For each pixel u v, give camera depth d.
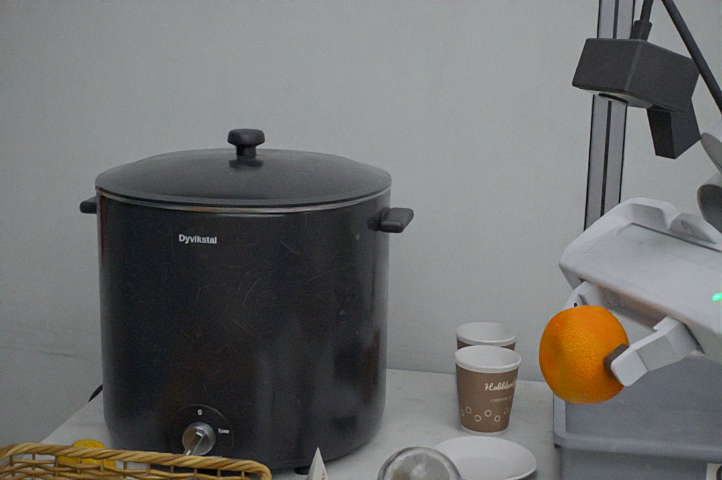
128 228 1.177
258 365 1.172
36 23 1.581
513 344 1.420
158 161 1.275
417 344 1.574
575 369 0.694
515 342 1.425
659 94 0.666
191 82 1.555
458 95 1.486
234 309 1.157
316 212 1.157
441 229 1.531
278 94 1.535
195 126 1.568
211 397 1.182
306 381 1.191
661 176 1.458
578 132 1.466
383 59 1.496
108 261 1.216
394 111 1.508
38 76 1.598
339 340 1.205
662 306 0.685
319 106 1.527
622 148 1.458
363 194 1.197
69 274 1.657
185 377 1.183
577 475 1.170
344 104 1.520
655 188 1.463
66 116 1.603
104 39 1.567
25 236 1.658
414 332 1.571
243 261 1.145
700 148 1.440
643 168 1.460
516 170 1.493
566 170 1.480
